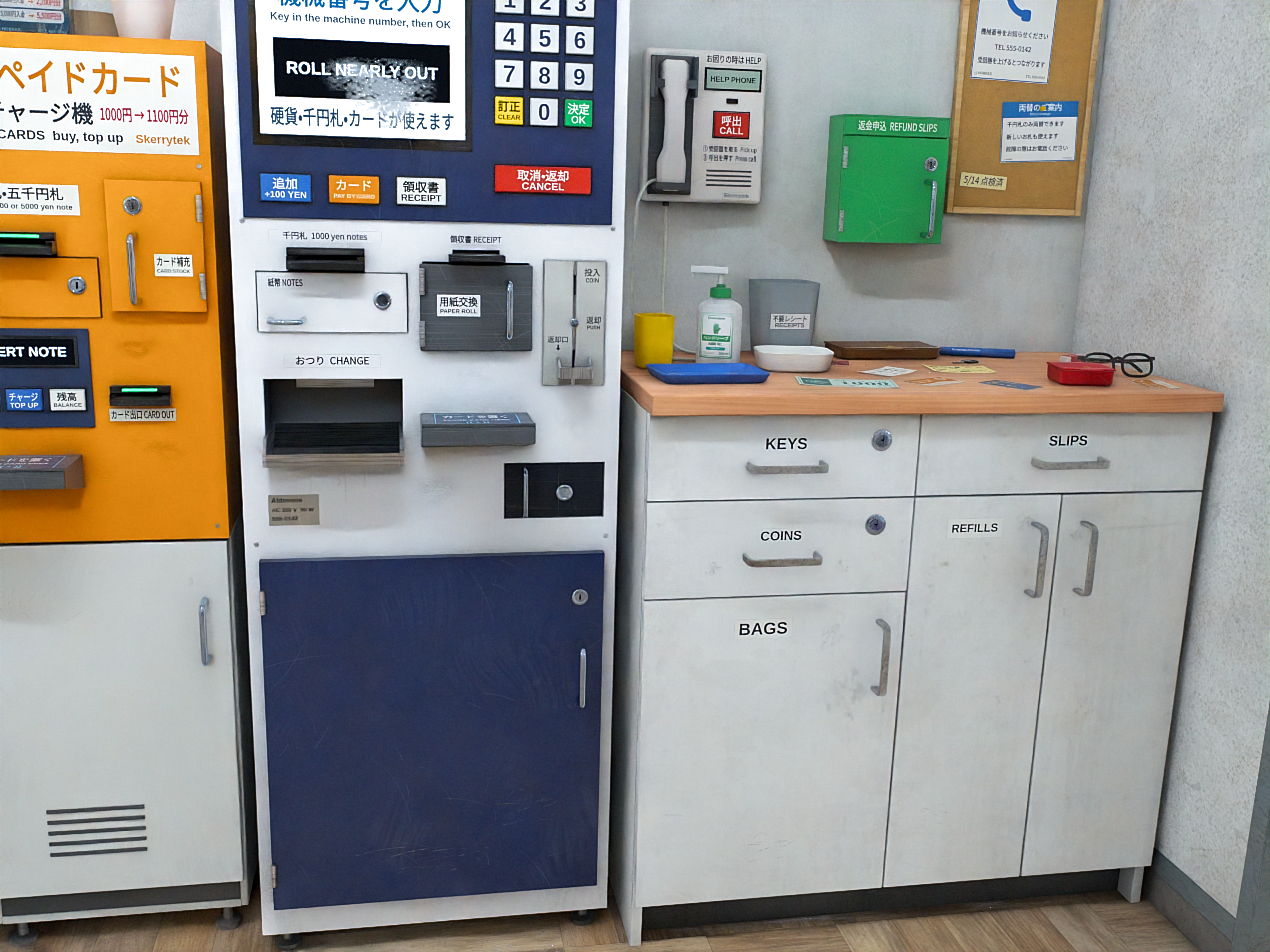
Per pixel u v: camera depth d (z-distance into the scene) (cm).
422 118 169.9
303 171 168.8
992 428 189.0
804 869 200.9
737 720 192.4
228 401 187.3
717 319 200.5
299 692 184.2
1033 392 188.2
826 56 218.3
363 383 182.9
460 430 170.7
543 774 194.6
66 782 189.7
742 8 213.8
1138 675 204.1
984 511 192.0
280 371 174.6
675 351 222.6
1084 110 227.8
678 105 207.7
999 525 192.9
